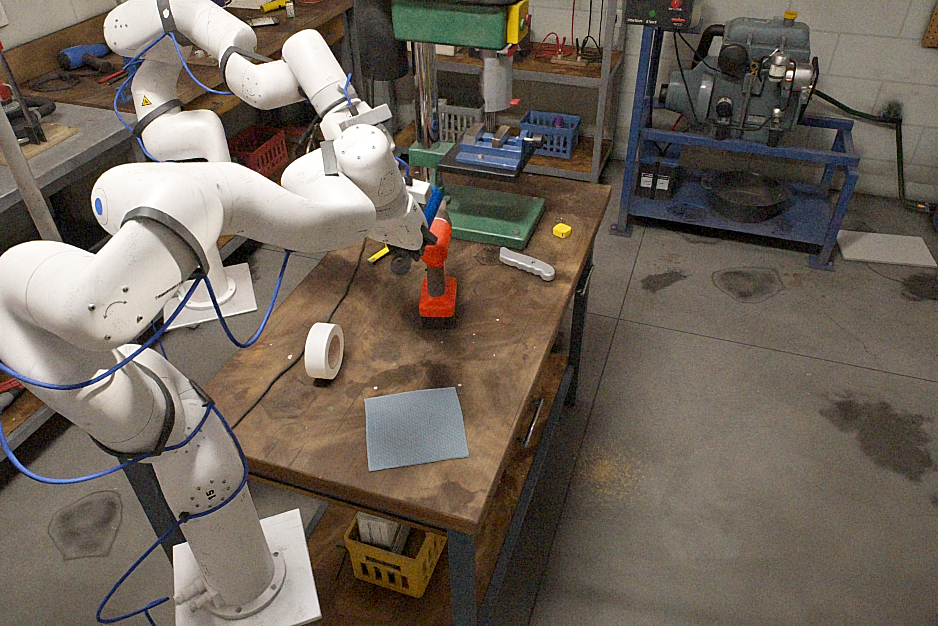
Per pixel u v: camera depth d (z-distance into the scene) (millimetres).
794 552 2056
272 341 1499
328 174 915
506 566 1828
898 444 2373
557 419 2243
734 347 2766
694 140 3125
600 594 1958
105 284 629
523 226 1791
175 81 1436
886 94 3398
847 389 2579
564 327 2870
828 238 3110
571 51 3649
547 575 2004
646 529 2120
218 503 872
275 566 1061
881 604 1929
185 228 672
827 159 2988
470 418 1321
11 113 2083
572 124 4012
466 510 1160
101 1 2863
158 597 1960
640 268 3195
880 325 2865
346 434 1292
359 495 1207
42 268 648
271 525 1130
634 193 3508
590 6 3549
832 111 3523
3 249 2665
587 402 2537
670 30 3140
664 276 3145
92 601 1952
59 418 2495
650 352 2747
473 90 3992
